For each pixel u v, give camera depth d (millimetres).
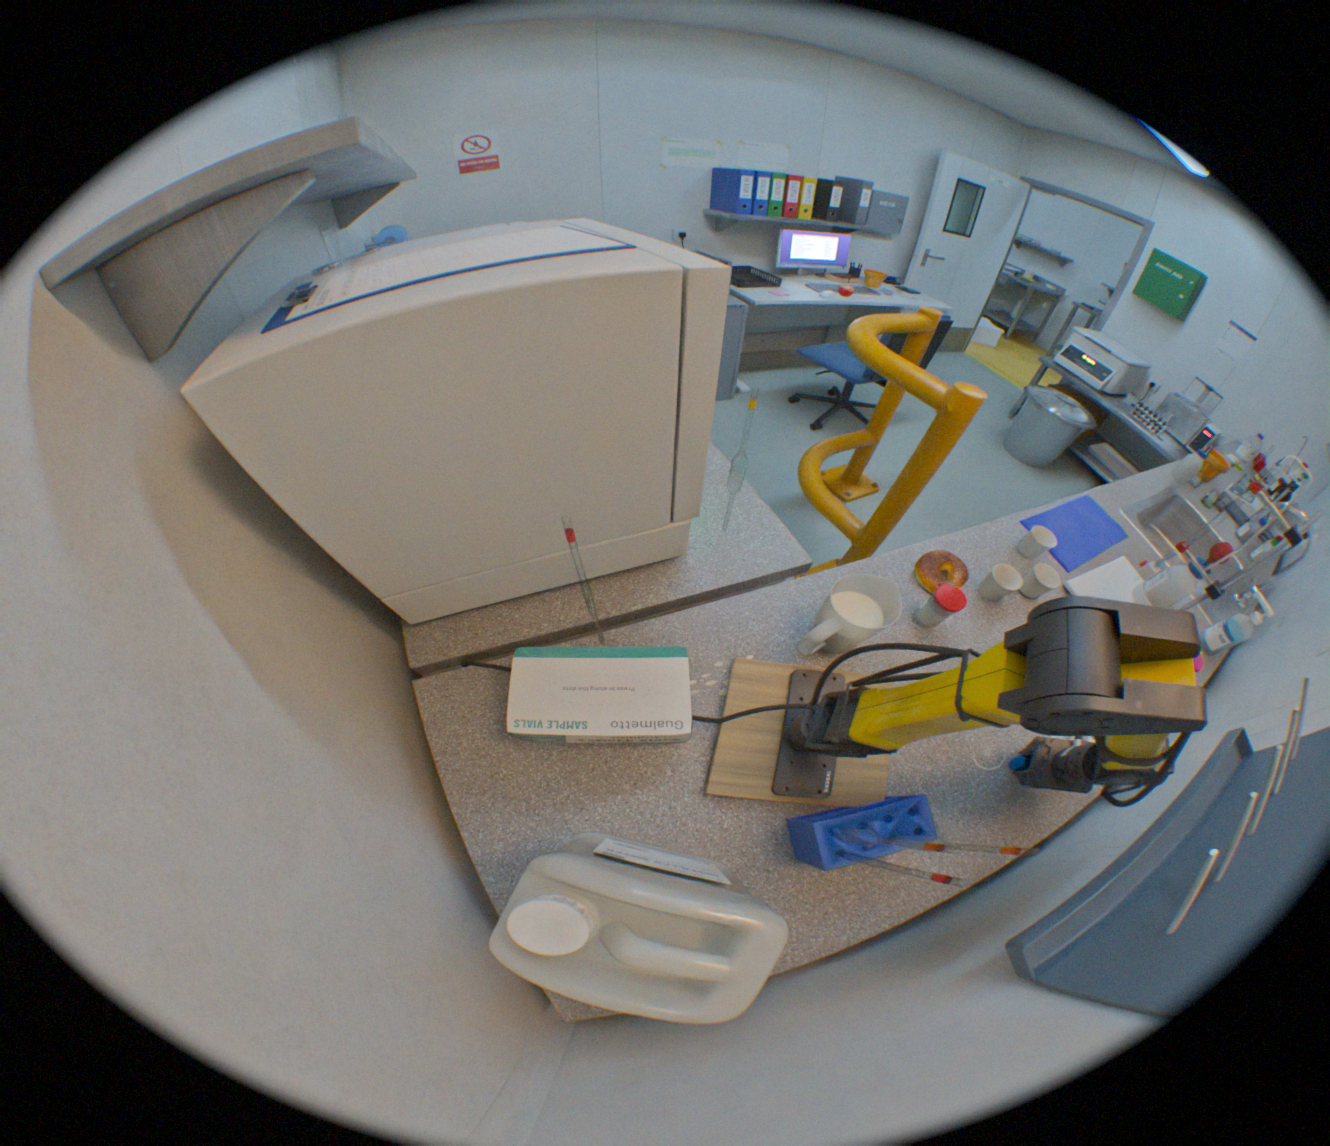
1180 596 564
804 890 450
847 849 395
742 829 504
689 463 531
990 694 256
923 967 310
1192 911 125
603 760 559
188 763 209
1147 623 193
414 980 251
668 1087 178
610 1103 152
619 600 699
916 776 534
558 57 658
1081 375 1896
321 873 270
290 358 248
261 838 234
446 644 653
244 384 246
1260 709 349
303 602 485
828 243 1955
